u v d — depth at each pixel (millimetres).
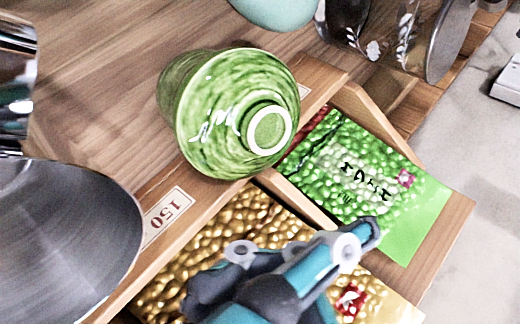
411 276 274
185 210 207
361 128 300
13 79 82
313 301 76
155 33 182
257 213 252
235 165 185
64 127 167
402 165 291
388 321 232
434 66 254
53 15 143
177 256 232
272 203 257
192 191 215
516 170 374
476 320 291
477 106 432
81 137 175
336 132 295
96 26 158
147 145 210
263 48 253
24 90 85
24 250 139
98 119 178
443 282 312
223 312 57
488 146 395
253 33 238
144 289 221
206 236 240
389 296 239
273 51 263
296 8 191
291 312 63
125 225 134
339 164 282
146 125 203
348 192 273
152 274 192
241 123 170
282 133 195
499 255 322
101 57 165
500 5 245
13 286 128
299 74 272
